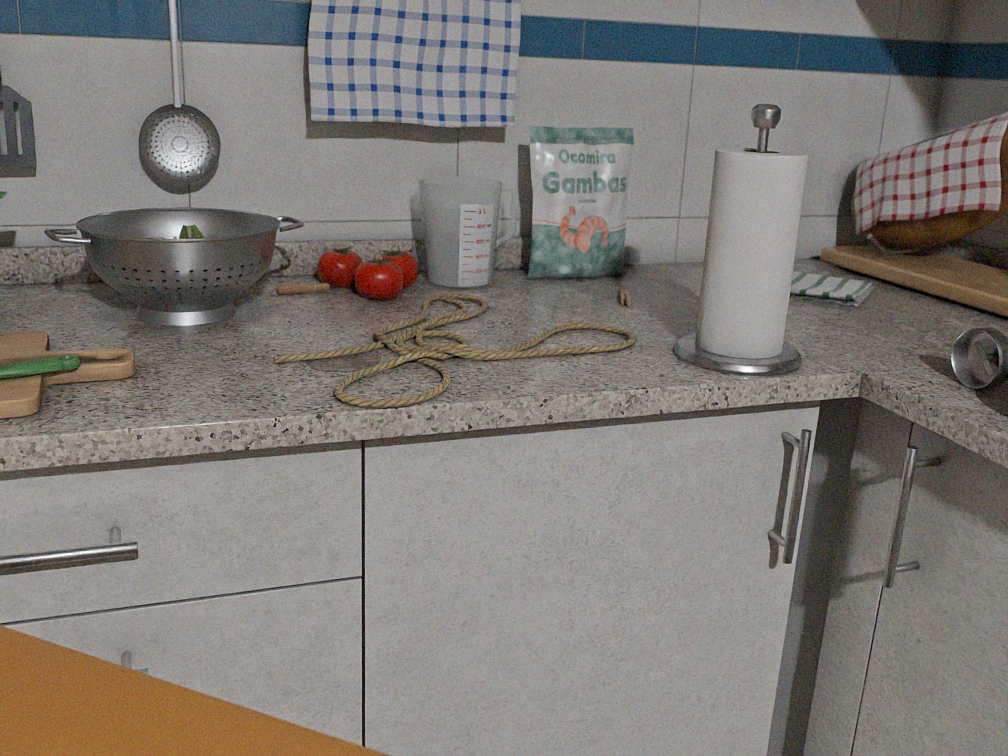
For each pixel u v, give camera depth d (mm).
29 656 683
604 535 1108
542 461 1051
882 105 1743
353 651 1043
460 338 1151
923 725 1112
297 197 1447
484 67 1418
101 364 965
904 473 1054
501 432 1023
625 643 1167
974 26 1694
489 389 996
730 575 1191
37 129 1304
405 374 1032
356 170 1464
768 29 1622
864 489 1181
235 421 882
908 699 1132
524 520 1066
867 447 1171
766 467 1158
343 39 1339
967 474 1027
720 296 1092
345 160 1454
